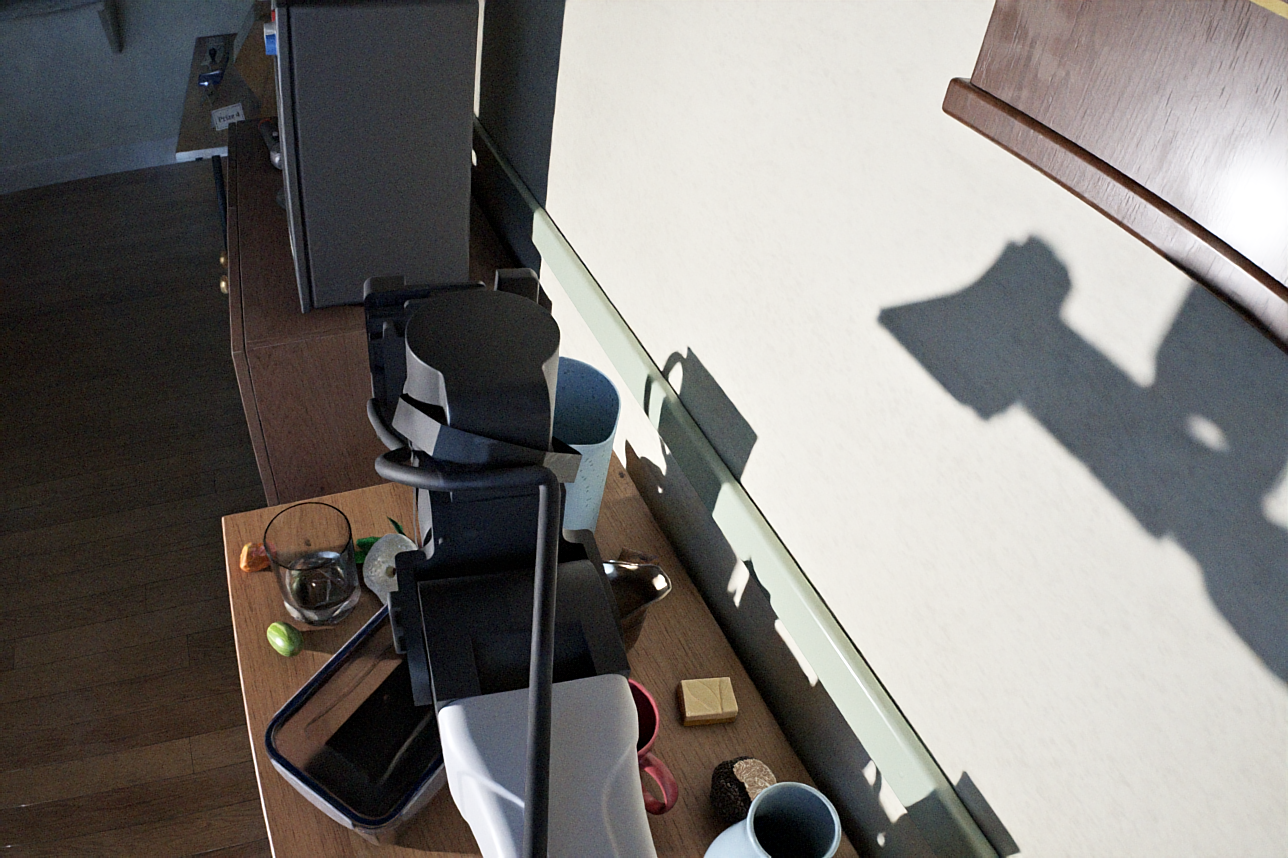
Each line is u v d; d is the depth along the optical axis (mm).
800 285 638
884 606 612
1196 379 349
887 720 603
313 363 1072
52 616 1513
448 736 240
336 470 1214
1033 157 385
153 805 1273
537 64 1085
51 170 2926
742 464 775
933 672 569
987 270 462
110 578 1627
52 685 1393
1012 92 393
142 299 2429
